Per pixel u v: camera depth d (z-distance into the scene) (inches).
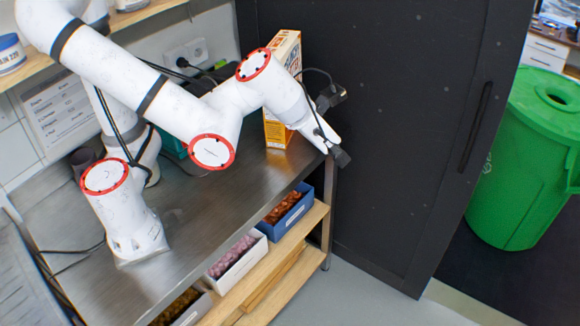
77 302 27.75
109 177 27.28
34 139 34.85
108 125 28.65
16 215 35.59
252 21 49.66
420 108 40.65
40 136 35.37
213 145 22.73
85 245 32.79
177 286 29.69
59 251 31.79
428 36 34.86
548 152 49.75
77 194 38.41
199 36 49.68
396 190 50.72
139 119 31.05
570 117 49.78
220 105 24.58
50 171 37.53
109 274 30.30
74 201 37.54
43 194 37.61
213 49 52.97
